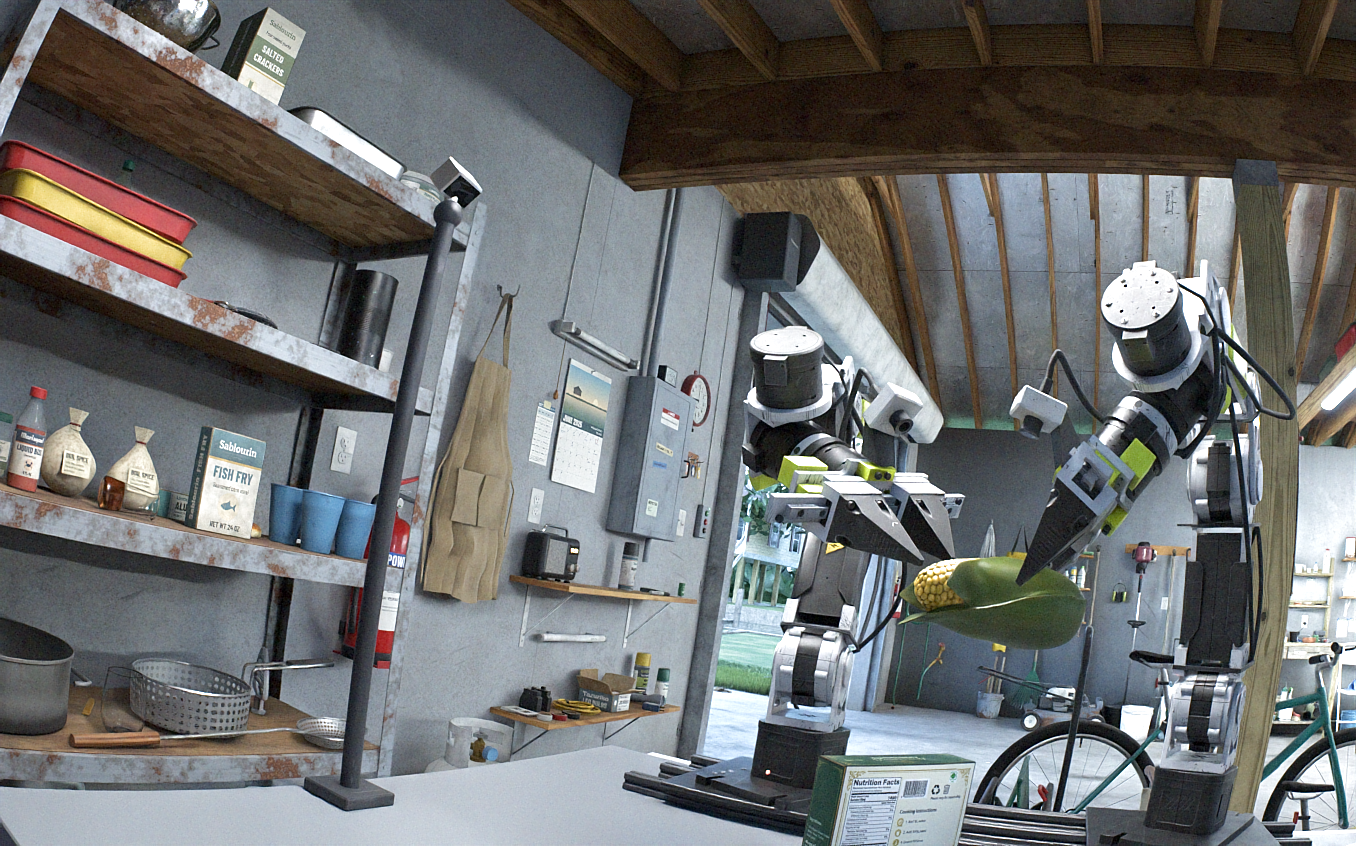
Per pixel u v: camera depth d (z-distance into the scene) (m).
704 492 4.007
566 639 2.989
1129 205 5.674
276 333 1.414
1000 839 0.764
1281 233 2.026
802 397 0.699
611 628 3.339
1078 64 2.461
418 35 2.245
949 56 2.697
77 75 1.220
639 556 3.512
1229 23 2.175
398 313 2.282
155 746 1.214
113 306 1.369
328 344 2.054
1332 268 5.117
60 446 1.216
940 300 7.244
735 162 3.005
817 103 2.905
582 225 3.033
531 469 2.851
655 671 3.678
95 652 1.462
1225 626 0.673
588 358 3.125
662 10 2.894
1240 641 0.656
